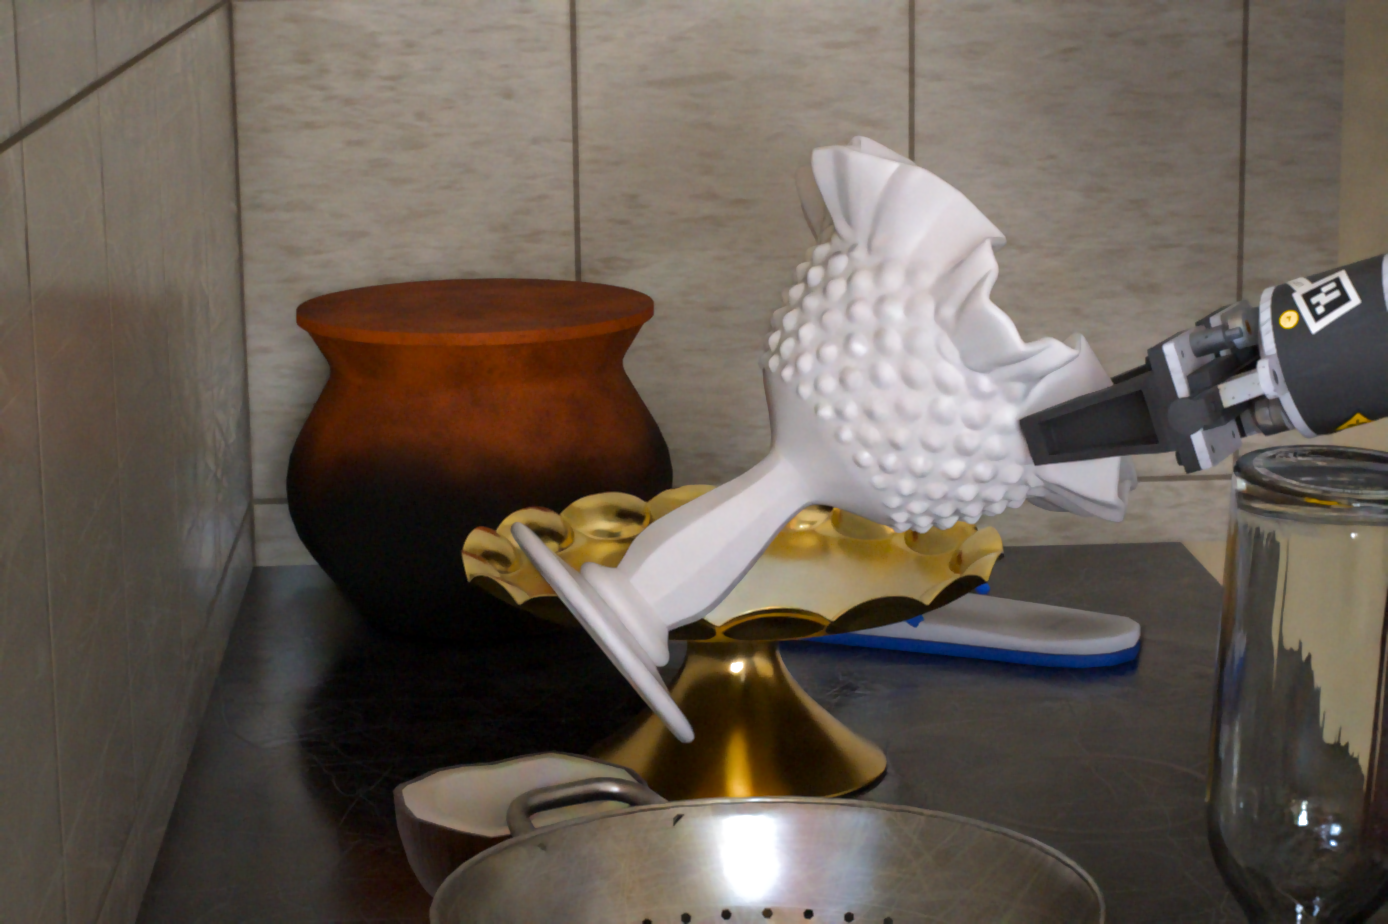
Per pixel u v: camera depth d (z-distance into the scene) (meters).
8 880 0.965
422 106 1.829
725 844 1.130
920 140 1.852
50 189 1.090
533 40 1.825
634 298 1.738
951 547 1.495
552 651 1.680
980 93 1.848
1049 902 1.065
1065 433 1.135
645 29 1.828
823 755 1.437
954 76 1.845
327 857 1.350
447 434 1.647
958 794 1.426
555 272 1.855
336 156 1.832
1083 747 1.495
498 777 1.288
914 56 1.841
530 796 1.127
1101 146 1.859
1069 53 1.846
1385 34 1.866
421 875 1.234
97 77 1.222
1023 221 1.866
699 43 1.832
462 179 1.840
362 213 1.840
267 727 1.545
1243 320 1.096
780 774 1.419
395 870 1.332
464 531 1.641
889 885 1.119
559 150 1.840
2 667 0.964
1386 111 1.875
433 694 1.600
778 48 1.835
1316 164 1.869
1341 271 1.094
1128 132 1.858
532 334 1.635
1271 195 1.872
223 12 1.773
